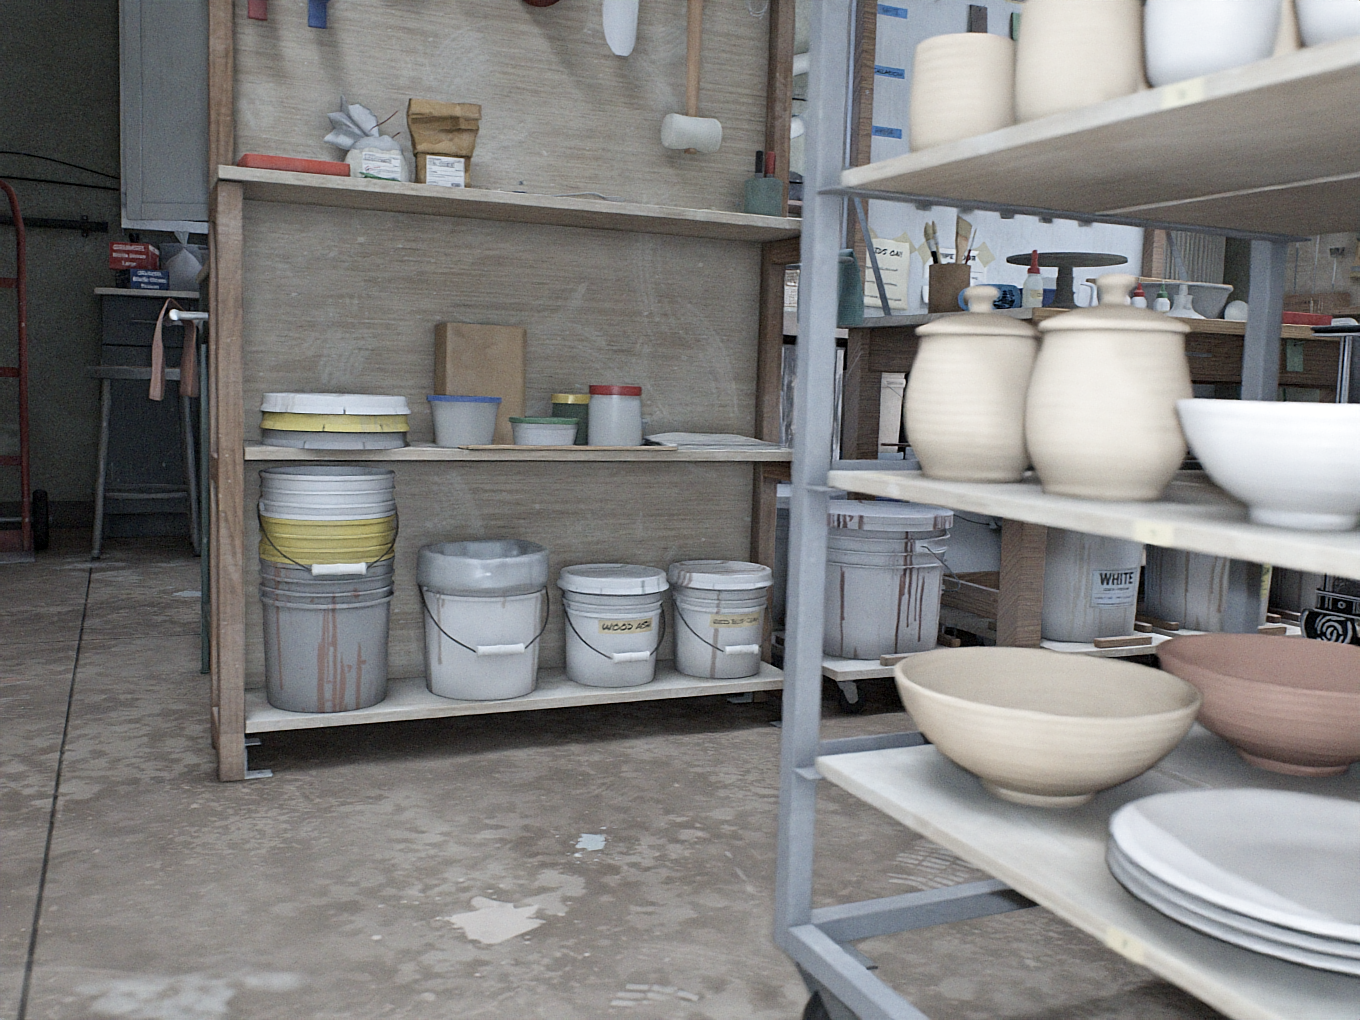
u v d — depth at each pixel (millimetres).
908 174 955
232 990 1229
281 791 1815
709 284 2316
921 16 3071
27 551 3988
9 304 4490
